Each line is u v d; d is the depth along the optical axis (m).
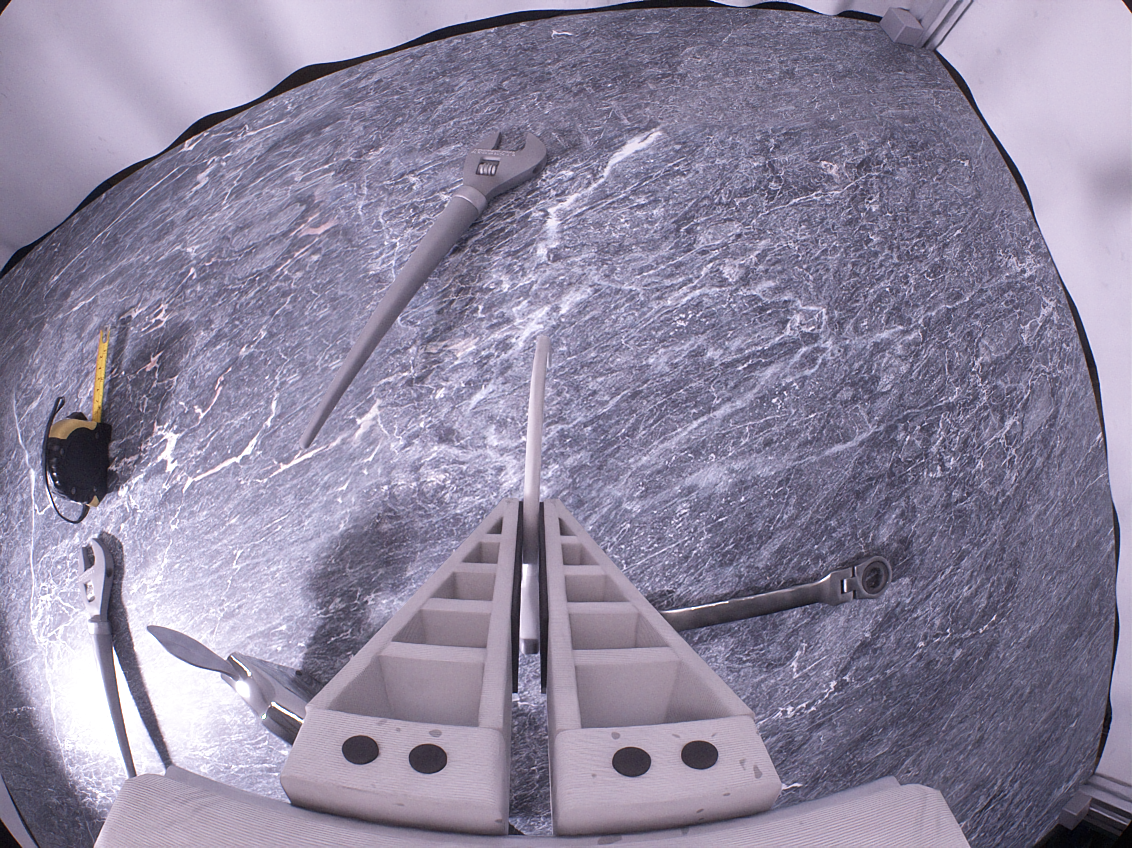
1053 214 0.359
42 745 0.269
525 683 0.316
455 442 0.338
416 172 0.368
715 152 0.377
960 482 0.342
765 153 0.379
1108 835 0.355
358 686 0.061
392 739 0.051
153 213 0.363
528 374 0.346
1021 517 0.338
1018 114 0.354
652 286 0.357
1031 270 0.377
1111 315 0.323
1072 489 0.343
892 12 0.390
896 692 0.316
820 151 0.382
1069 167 0.314
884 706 0.314
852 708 0.314
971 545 0.334
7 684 0.276
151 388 0.338
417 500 0.332
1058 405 0.356
